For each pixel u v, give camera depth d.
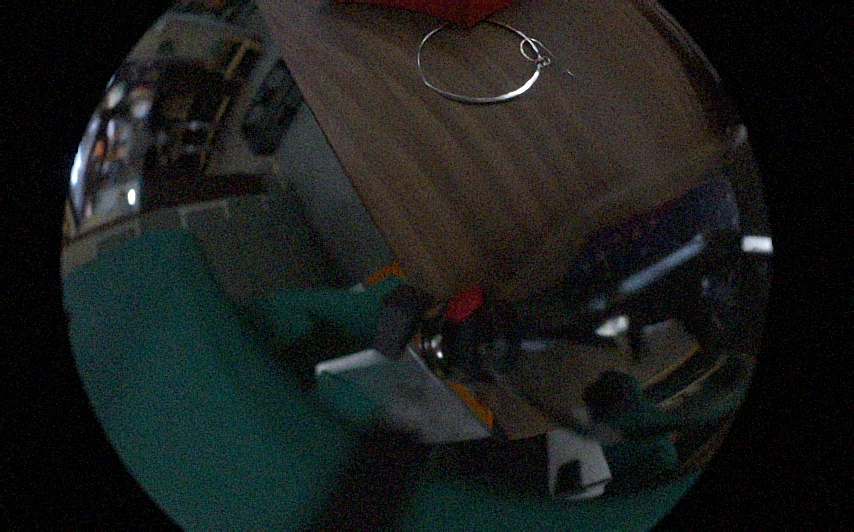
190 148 0.881
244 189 0.978
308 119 0.875
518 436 0.100
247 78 0.916
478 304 0.050
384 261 0.972
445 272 0.083
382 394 0.330
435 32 0.051
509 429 0.100
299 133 0.918
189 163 1.160
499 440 1.143
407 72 0.062
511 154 0.062
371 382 0.328
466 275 0.080
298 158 0.965
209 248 0.533
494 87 0.055
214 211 0.585
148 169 0.640
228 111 1.089
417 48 0.056
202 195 0.694
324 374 0.358
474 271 0.079
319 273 1.010
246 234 0.711
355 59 0.064
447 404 0.288
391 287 0.056
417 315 0.051
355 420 0.298
